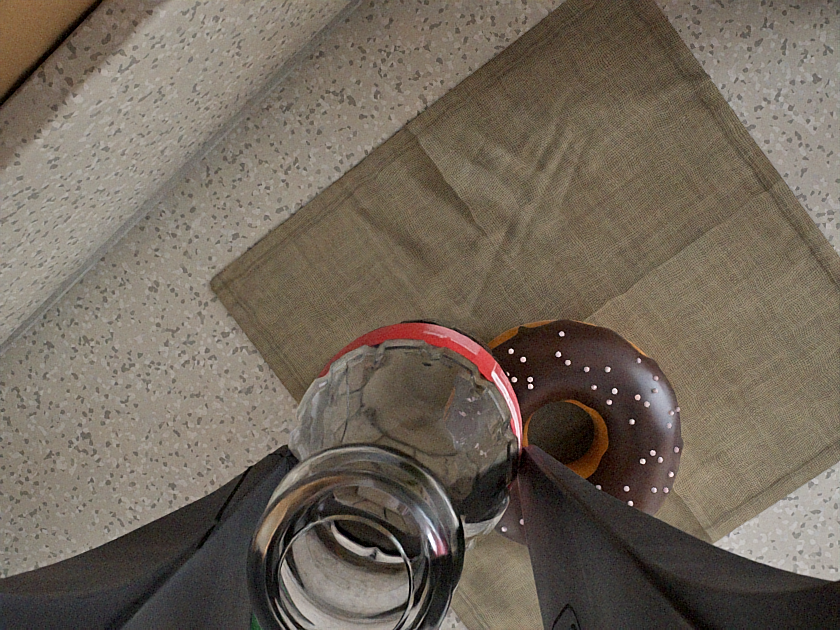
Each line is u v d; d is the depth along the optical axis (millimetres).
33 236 265
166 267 321
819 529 310
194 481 328
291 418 322
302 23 287
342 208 312
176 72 246
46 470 332
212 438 326
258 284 318
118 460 330
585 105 302
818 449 307
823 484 309
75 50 215
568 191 305
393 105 308
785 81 297
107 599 62
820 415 306
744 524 312
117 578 68
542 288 309
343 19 306
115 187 282
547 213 307
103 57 214
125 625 63
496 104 305
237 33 255
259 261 317
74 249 301
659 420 272
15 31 202
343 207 312
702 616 63
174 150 295
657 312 307
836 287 301
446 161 307
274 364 320
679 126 300
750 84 298
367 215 312
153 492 330
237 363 322
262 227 316
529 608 321
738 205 300
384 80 308
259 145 314
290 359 319
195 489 328
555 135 304
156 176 302
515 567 320
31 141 218
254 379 322
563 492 108
